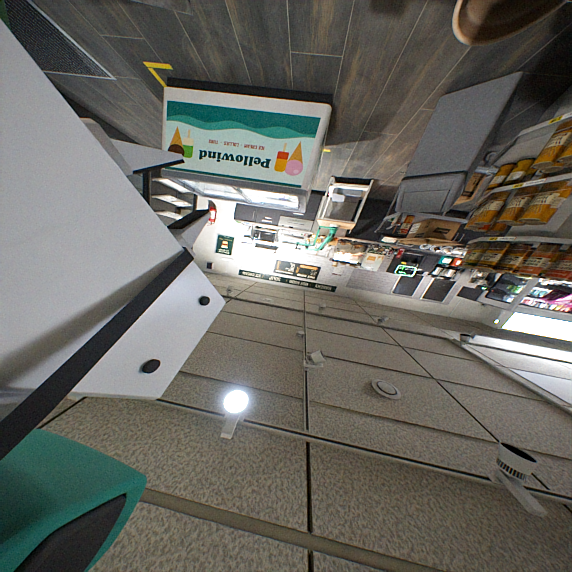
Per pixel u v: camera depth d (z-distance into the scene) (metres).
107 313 0.051
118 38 1.132
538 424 1.332
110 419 0.887
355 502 0.733
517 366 2.244
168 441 0.836
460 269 3.571
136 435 0.838
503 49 0.875
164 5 0.253
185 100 1.371
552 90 1.017
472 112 1.063
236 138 1.411
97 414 0.900
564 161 0.913
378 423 1.114
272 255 4.383
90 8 0.994
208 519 0.633
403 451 0.969
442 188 1.208
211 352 1.526
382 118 1.410
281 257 4.371
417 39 0.892
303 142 1.364
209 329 1.897
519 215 1.037
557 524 0.771
